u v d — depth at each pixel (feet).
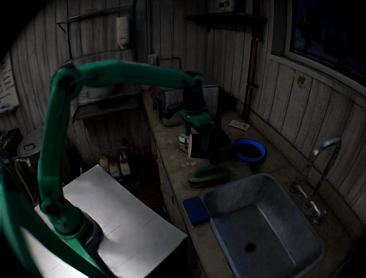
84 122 5.511
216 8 4.085
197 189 2.509
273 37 2.658
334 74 1.955
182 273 2.924
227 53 4.322
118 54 4.676
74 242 1.448
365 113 1.364
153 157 7.063
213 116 3.998
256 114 3.760
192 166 2.881
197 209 2.110
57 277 1.247
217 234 1.936
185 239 1.948
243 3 3.008
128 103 5.166
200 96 1.751
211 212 2.774
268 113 3.397
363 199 1.453
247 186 2.708
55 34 3.500
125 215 2.122
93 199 2.279
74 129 5.495
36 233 0.585
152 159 7.312
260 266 2.086
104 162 6.077
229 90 4.678
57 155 1.136
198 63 5.619
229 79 4.571
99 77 1.088
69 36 3.758
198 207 2.133
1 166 0.415
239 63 3.953
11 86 3.594
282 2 2.222
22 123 4.514
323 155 2.234
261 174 2.710
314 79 2.116
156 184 6.435
